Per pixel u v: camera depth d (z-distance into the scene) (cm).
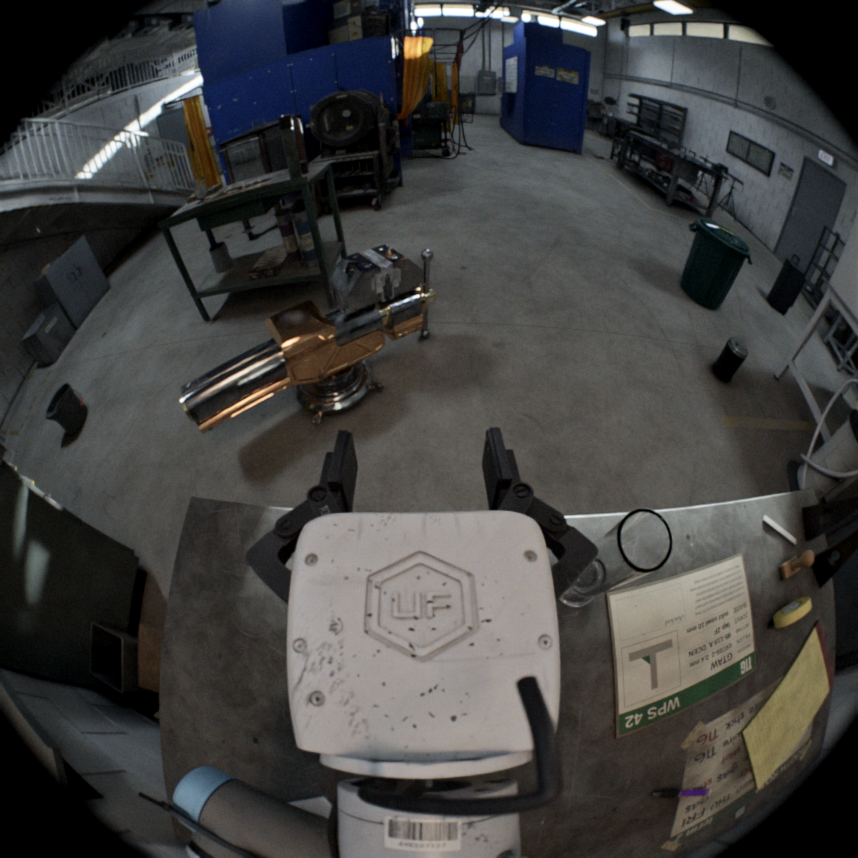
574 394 155.9
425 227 254.5
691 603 37.6
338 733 7.7
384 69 202.7
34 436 156.6
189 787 7.8
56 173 148.8
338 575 12.0
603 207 300.8
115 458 143.5
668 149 291.7
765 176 261.7
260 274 179.8
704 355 172.1
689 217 329.5
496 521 13.8
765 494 119.3
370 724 8.0
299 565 12.3
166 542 119.3
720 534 43.0
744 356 139.6
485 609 11.0
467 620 10.7
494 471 18.0
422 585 11.8
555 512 16.4
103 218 279.3
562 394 156.1
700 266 183.3
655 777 22.6
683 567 41.1
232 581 42.8
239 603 41.1
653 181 358.6
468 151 434.6
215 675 34.5
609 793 22.9
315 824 8.8
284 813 9.0
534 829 21.1
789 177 205.6
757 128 213.2
